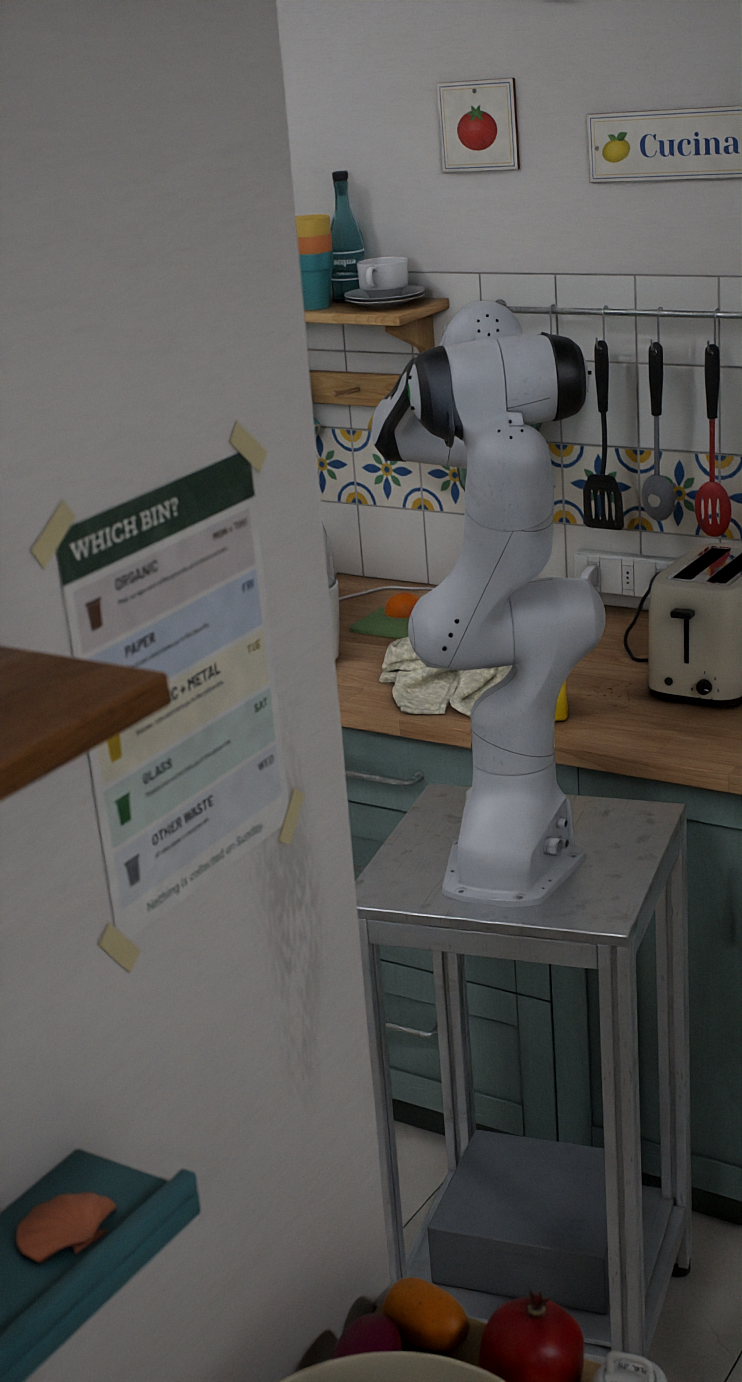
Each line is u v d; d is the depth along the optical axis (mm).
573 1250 2481
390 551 3440
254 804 1325
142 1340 1293
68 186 1071
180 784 1242
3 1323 1039
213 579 1245
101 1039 1206
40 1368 1195
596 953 2206
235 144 1205
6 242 1033
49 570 1101
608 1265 2375
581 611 2253
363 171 3195
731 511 2968
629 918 2221
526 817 2305
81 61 1067
